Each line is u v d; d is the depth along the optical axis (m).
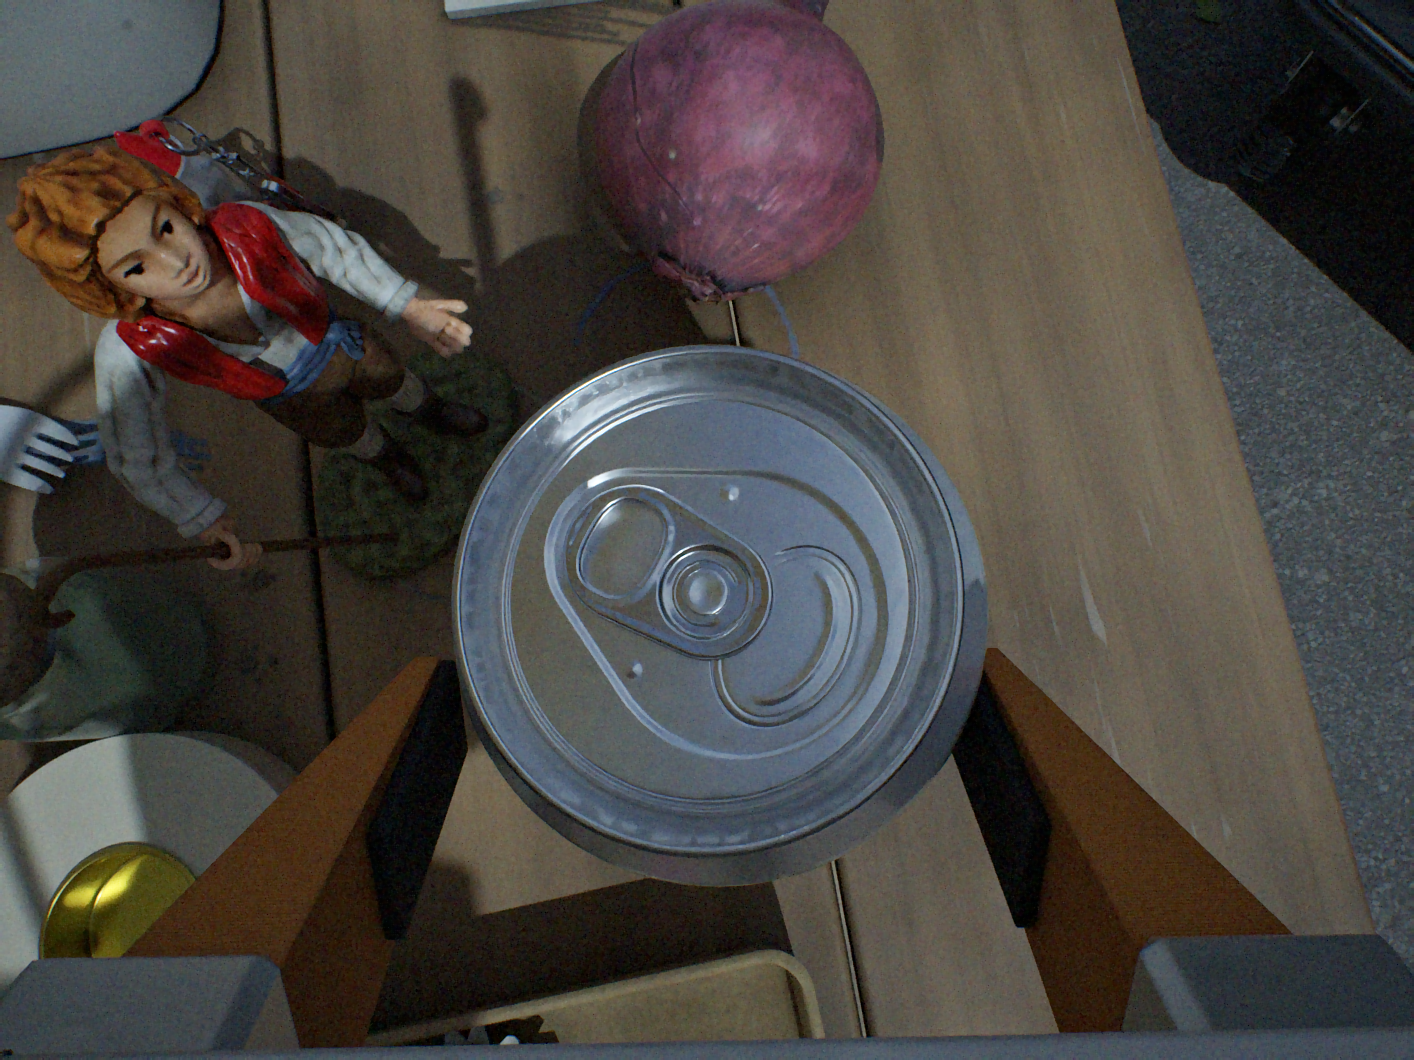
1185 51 1.153
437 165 0.304
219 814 0.253
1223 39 1.152
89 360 0.301
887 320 0.284
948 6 0.301
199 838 0.253
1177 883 0.087
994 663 0.125
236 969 0.075
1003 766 0.109
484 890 0.264
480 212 0.300
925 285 0.285
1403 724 1.002
